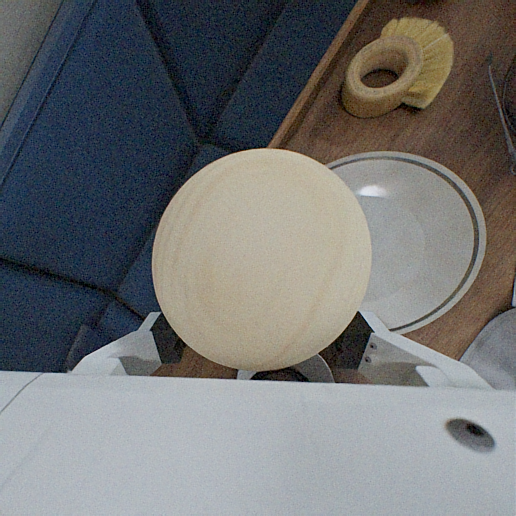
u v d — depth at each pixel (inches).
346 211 2.23
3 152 15.44
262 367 2.95
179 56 19.98
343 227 2.22
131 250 27.50
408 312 9.19
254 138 24.06
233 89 26.34
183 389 2.06
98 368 2.81
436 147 9.86
